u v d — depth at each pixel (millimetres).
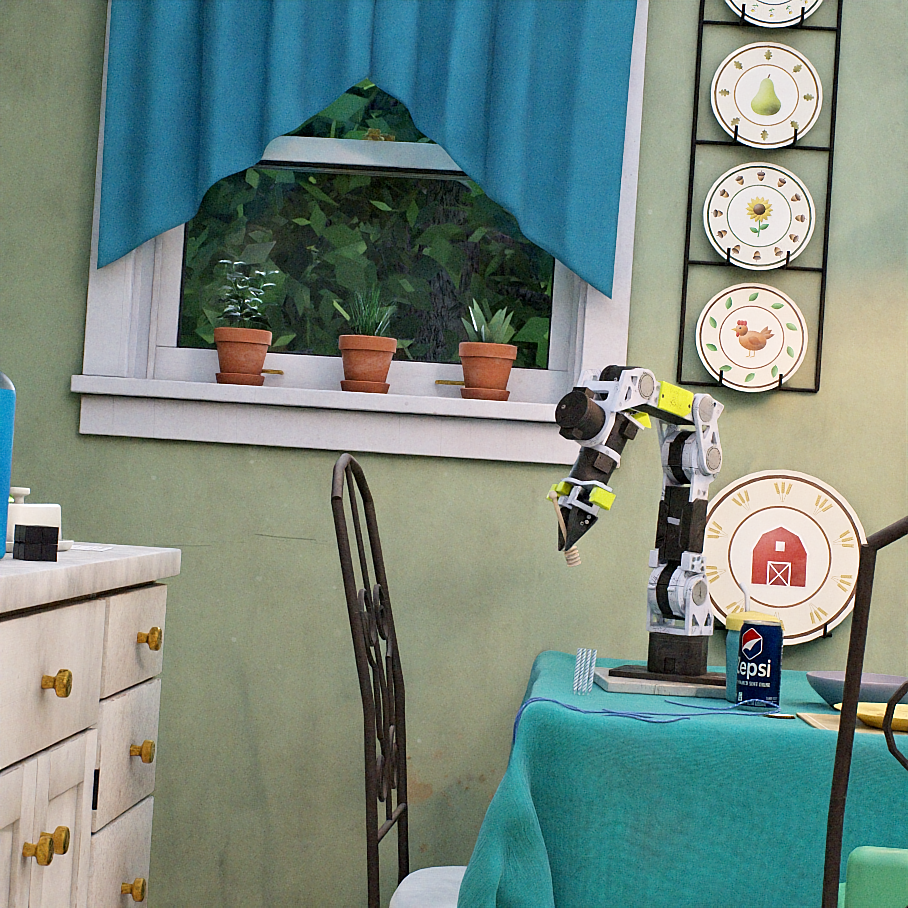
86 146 3759
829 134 3681
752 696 2902
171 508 3739
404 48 3622
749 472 3681
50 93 3764
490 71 3677
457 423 3695
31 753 2343
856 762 2611
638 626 3688
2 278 3764
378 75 3635
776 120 3652
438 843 3702
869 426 3670
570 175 3617
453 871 3169
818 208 3681
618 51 3635
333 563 3721
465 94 3622
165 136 3668
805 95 3657
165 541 3739
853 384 3672
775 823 2617
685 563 3130
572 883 2647
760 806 2618
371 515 3249
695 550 3145
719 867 2620
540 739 2644
